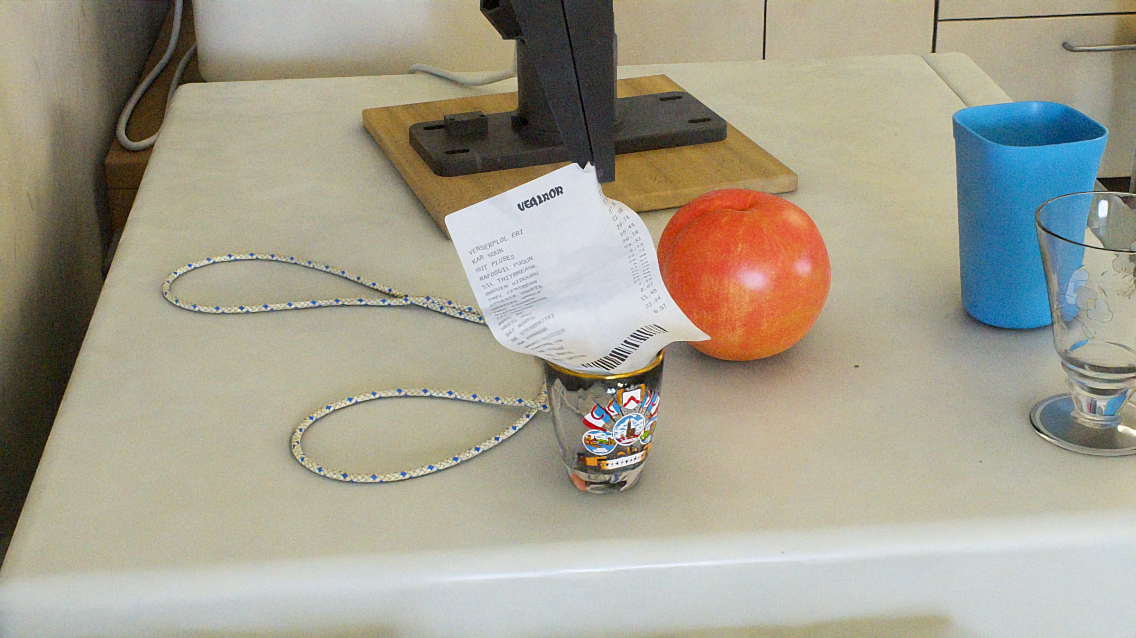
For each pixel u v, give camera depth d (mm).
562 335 748
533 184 698
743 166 1072
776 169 1066
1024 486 750
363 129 1180
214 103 1235
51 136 1245
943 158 1113
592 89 673
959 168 876
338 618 710
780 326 832
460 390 838
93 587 699
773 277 820
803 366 855
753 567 717
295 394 837
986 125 892
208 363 868
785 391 832
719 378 845
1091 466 765
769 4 3101
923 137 1149
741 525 726
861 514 732
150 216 1045
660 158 1087
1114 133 3258
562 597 715
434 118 1162
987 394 826
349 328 901
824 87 1247
